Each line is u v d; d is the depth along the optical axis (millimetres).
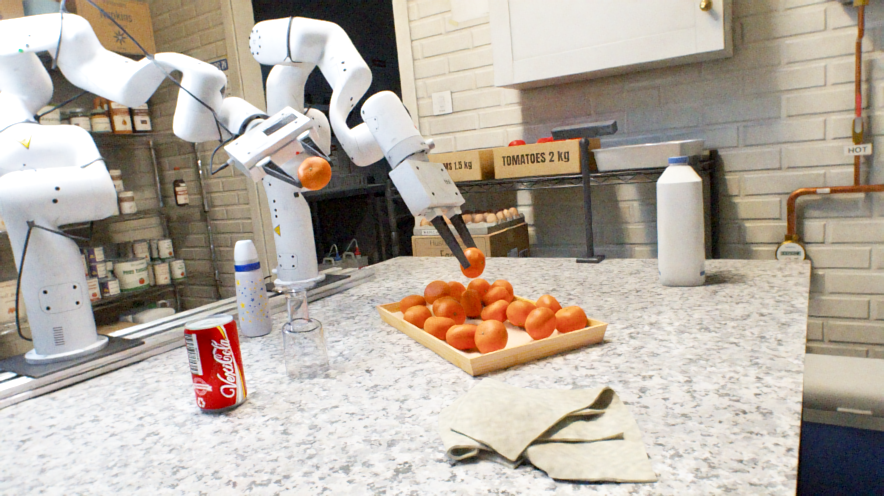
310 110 1402
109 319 3147
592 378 755
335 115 1103
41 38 997
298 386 830
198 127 1044
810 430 1445
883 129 1559
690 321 948
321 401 767
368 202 4057
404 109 1038
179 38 3053
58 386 916
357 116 4862
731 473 510
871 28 1531
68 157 1008
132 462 643
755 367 736
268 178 1359
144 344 1036
